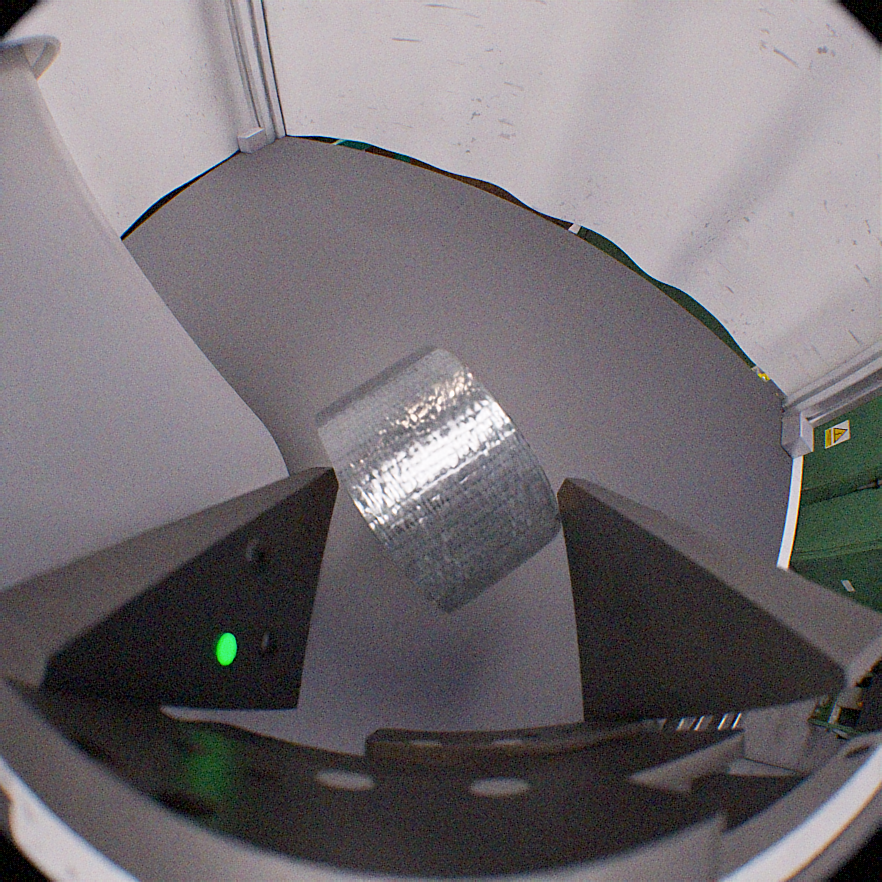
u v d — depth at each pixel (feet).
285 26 0.724
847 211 0.379
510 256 1.098
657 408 0.947
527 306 1.024
